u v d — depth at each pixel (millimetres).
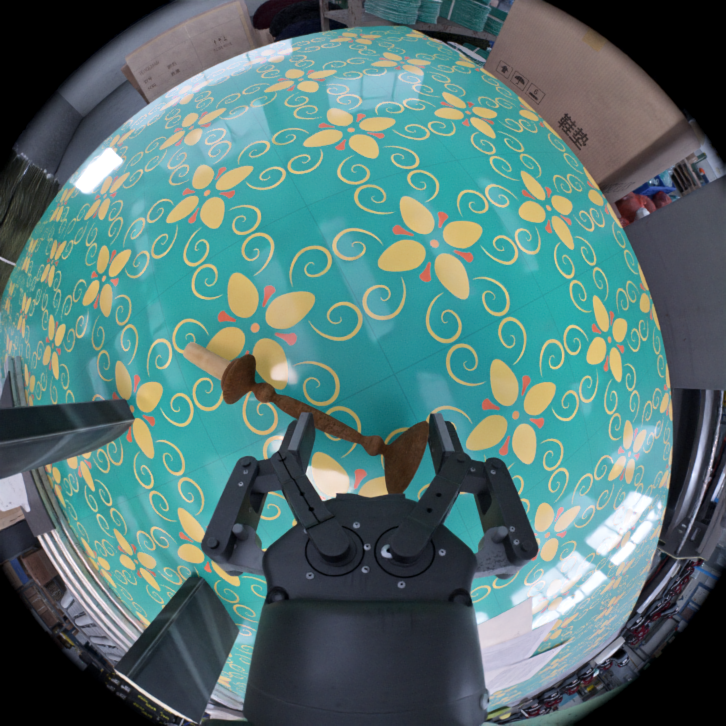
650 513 215
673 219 152
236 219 199
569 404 207
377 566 76
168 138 196
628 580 216
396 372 202
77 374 191
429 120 206
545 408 206
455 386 204
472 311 205
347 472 201
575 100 207
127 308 195
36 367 186
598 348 209
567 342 208
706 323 153
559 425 207
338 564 76
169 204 197
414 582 69
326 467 200
